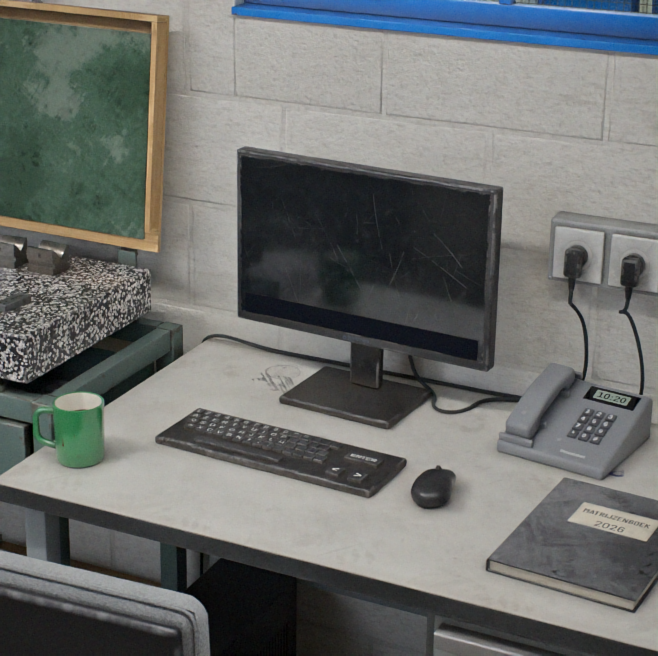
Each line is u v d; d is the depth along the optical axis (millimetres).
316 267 2696
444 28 2612
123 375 2795
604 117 2552
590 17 2547
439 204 2541
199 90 2871
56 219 2970
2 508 3393
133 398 2727
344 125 2762
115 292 2803
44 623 1846
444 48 2637
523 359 2740
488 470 2478
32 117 2952
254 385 2790
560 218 2582
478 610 2094
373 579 2155
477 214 2511
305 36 2743
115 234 2919
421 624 3000
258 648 2847
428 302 2603
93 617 1812
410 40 2659
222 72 2838
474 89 2634
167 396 2738
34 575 1864
